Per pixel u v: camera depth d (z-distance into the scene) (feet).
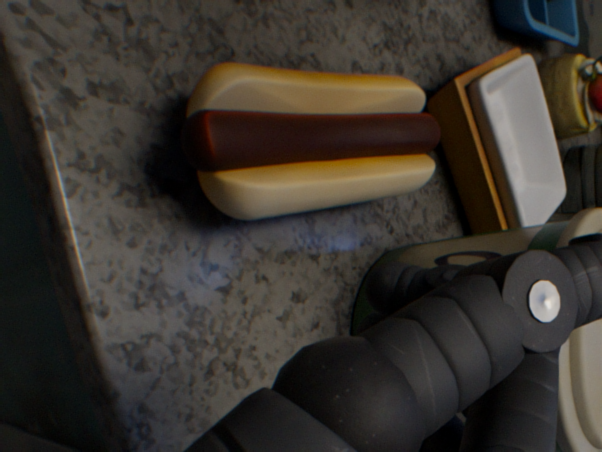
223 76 0.547
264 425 0.200
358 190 0.796
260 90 0.595
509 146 1.253
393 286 0.412
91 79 0.525
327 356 0.220
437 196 1.163
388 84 0.790
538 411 0.308
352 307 0.979
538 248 0.816
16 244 0.777
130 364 0.629
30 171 0.525
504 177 1.125
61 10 0.487
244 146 0.581
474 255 0.875
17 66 0.466
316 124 0.702
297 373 0.218
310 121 0.694
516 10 1.216
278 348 0.842
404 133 0.838
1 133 0.666
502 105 1.219
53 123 0.499
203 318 0.717
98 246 0.570
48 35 0.481
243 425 0.200
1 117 0.648
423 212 1.128
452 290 0.262
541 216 1.277
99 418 0.658
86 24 0.509
